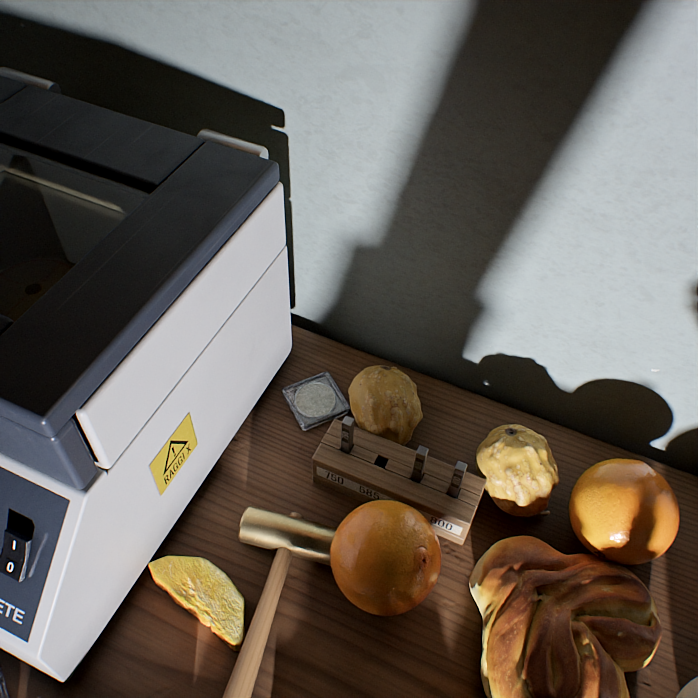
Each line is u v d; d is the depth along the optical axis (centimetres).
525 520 58.5
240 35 51.4
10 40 62.0
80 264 42.9
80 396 37.6
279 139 57.0
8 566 42.6
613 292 53.7
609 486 52.4
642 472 53.0
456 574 55.3
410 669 50.5
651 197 46.8
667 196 46.2
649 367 57.6
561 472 61.7
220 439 58.5
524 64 44.0
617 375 59.7
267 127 56.6
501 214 52.9
